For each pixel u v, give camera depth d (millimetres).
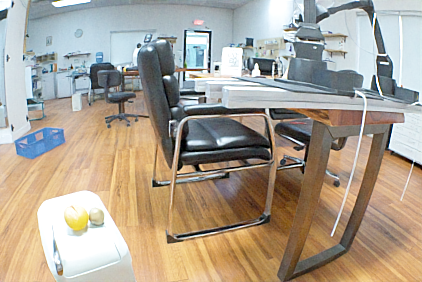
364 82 3233
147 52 858
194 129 1241
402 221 1136
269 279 883
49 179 1583
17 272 658
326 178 1830
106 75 2776
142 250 1034
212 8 7431
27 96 4452
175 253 1039
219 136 1168
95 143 2466
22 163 1788
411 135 2007
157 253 1027
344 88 515
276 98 506
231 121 1424
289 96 506
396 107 668
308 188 714
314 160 682
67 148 2269
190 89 1519
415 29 1998
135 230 1177
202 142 1099
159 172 1881
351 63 3358
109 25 6543
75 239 491
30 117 3784
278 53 5443
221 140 1143
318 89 552
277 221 1304
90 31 6383
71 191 1468
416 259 775
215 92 601
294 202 1498
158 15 6965
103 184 1622
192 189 1650
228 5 7087
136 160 2085
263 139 1210
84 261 456
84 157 2072
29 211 1139
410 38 2140
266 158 1218
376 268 823
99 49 6704
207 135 1170
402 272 732
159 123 977
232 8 7517
